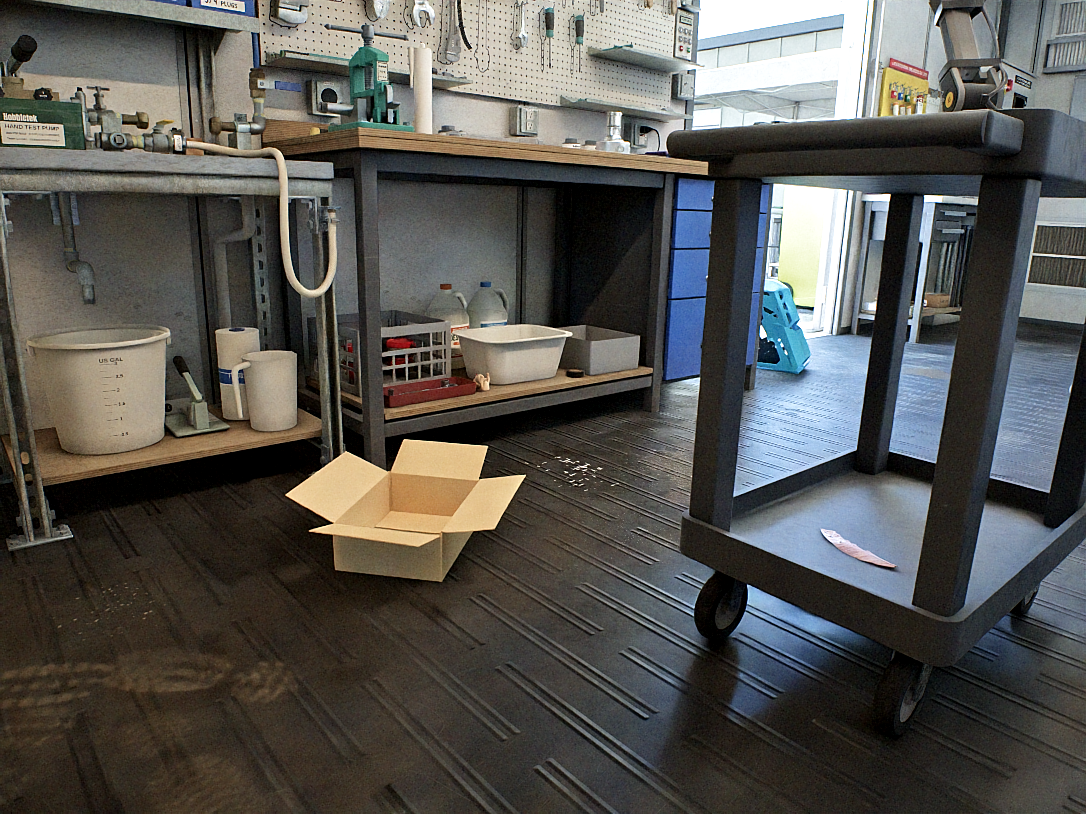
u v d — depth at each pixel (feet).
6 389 4.839
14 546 5.030
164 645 4.004
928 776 3.179
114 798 2.937
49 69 6.030
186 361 7.269
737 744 3.372
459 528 4.750
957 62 4.227
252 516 5.728
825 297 15.523
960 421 2.921
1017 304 2.816
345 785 3.067
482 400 7.309
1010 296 2.745
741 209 3.575
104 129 5.576
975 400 2.865
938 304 16.360
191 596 4.523
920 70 15.439
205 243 7.141
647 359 8.945
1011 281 2.720
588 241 9.620
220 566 4.916
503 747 3.322
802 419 8.912
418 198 8.553
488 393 7.451
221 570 4.862
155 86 6.574
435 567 4.784
